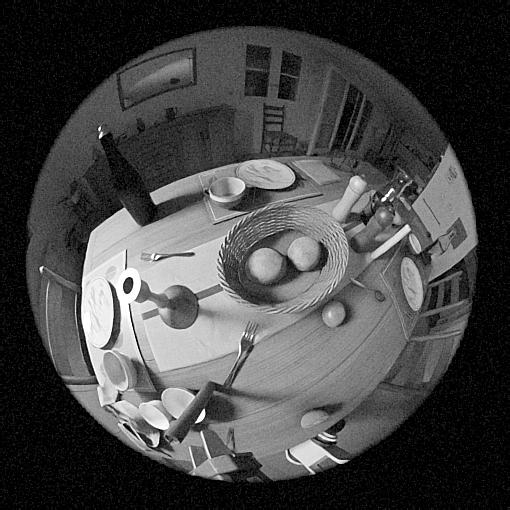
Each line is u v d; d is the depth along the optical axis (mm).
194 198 402
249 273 264
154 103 695
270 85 984
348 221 387
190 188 427
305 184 451
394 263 317
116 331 201
